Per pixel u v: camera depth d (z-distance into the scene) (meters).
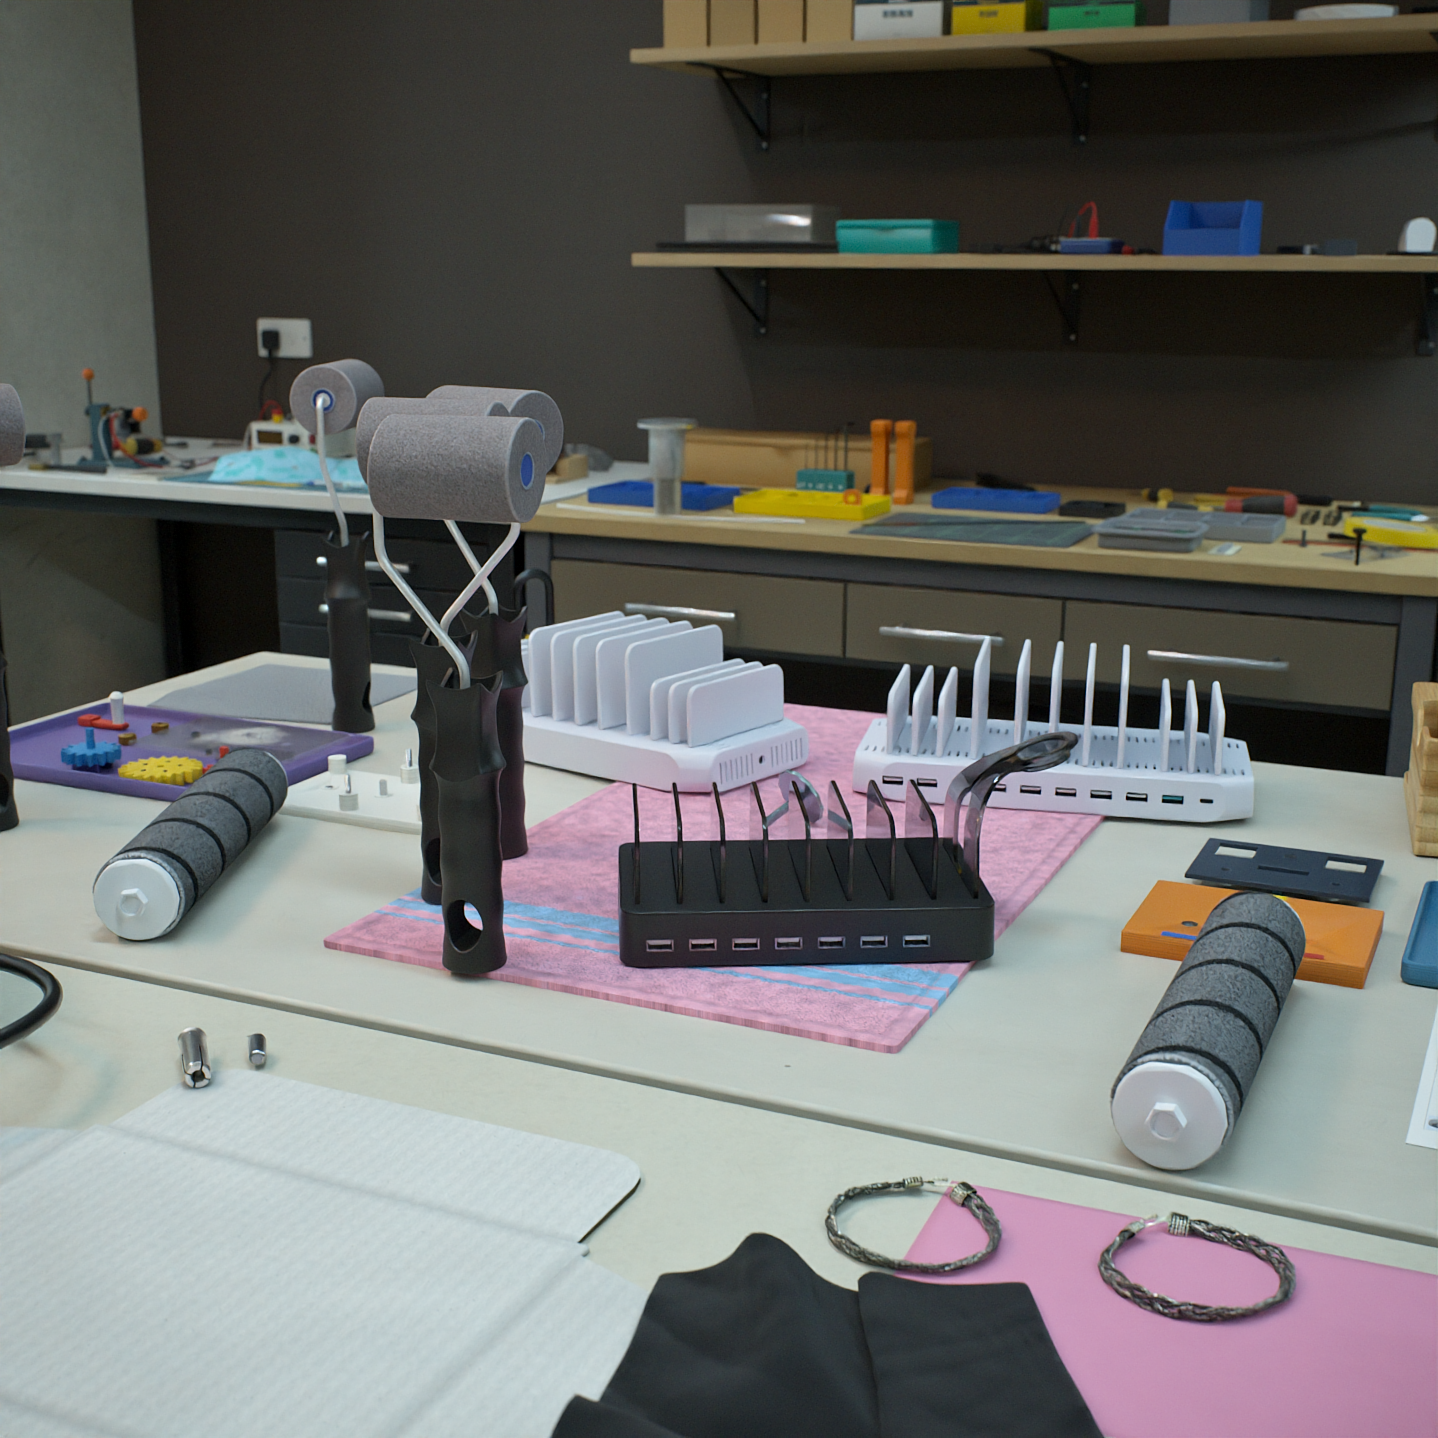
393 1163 0.744
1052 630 2.440
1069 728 1.301
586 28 3.221
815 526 2.597
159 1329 0.630
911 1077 0.829
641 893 0.963
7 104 3.352
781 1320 0.606
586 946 0.972
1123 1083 0.742
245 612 3.812
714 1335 0.624
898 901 0.952
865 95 3.043
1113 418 2.991
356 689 1.402
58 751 1.348
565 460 3.075
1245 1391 0.602
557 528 2.703
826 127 3.082
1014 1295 0.650
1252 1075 0.778
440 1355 0.616
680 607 2.661
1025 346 3.024
